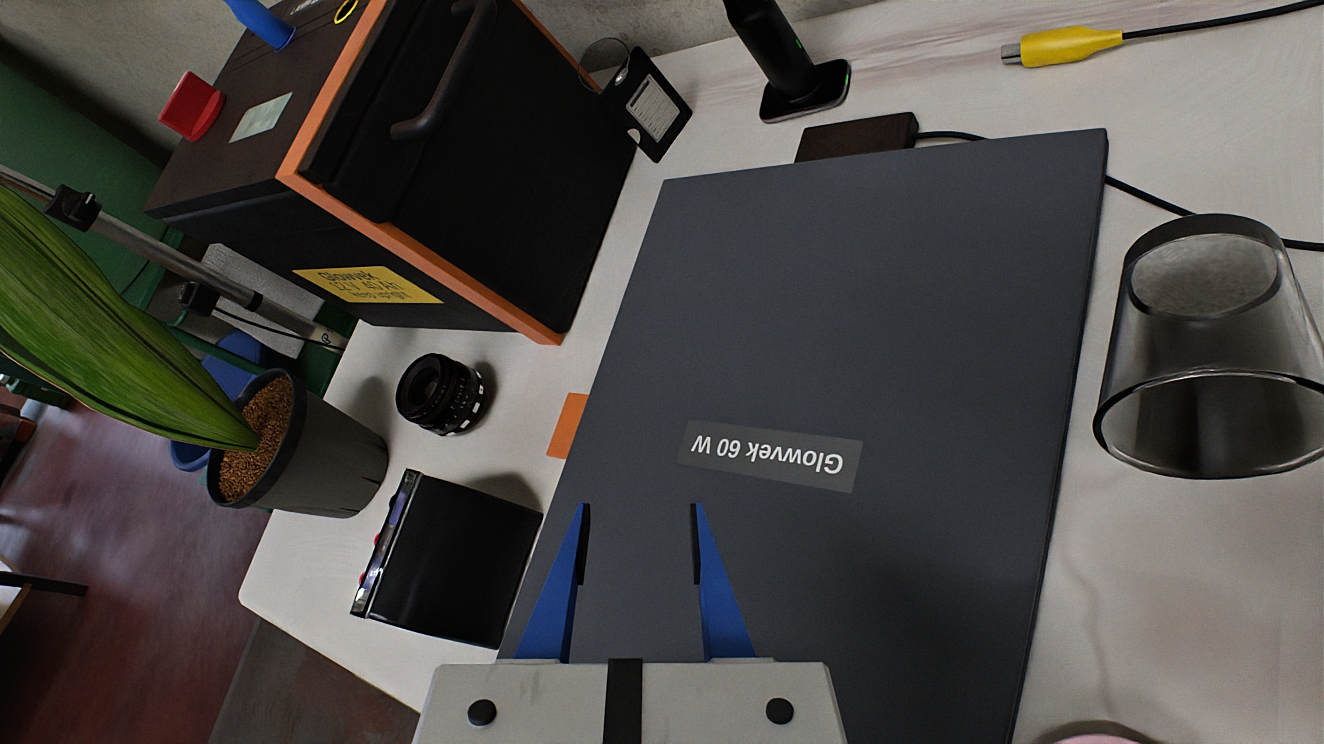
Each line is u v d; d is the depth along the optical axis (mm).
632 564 467
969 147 452
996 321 399
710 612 223
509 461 593
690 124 639
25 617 2872
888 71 539
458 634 494
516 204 563
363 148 461
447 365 600
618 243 628
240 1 544
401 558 479
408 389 617
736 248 525
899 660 359
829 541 402
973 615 349
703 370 497
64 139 1119
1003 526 357
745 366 479
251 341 1492
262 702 1822
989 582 350
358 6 508
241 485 613
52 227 492
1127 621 328
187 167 588
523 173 567
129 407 529
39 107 1105
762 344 479
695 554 251
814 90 556
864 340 439
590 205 623
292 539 716
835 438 424
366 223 484
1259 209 364
